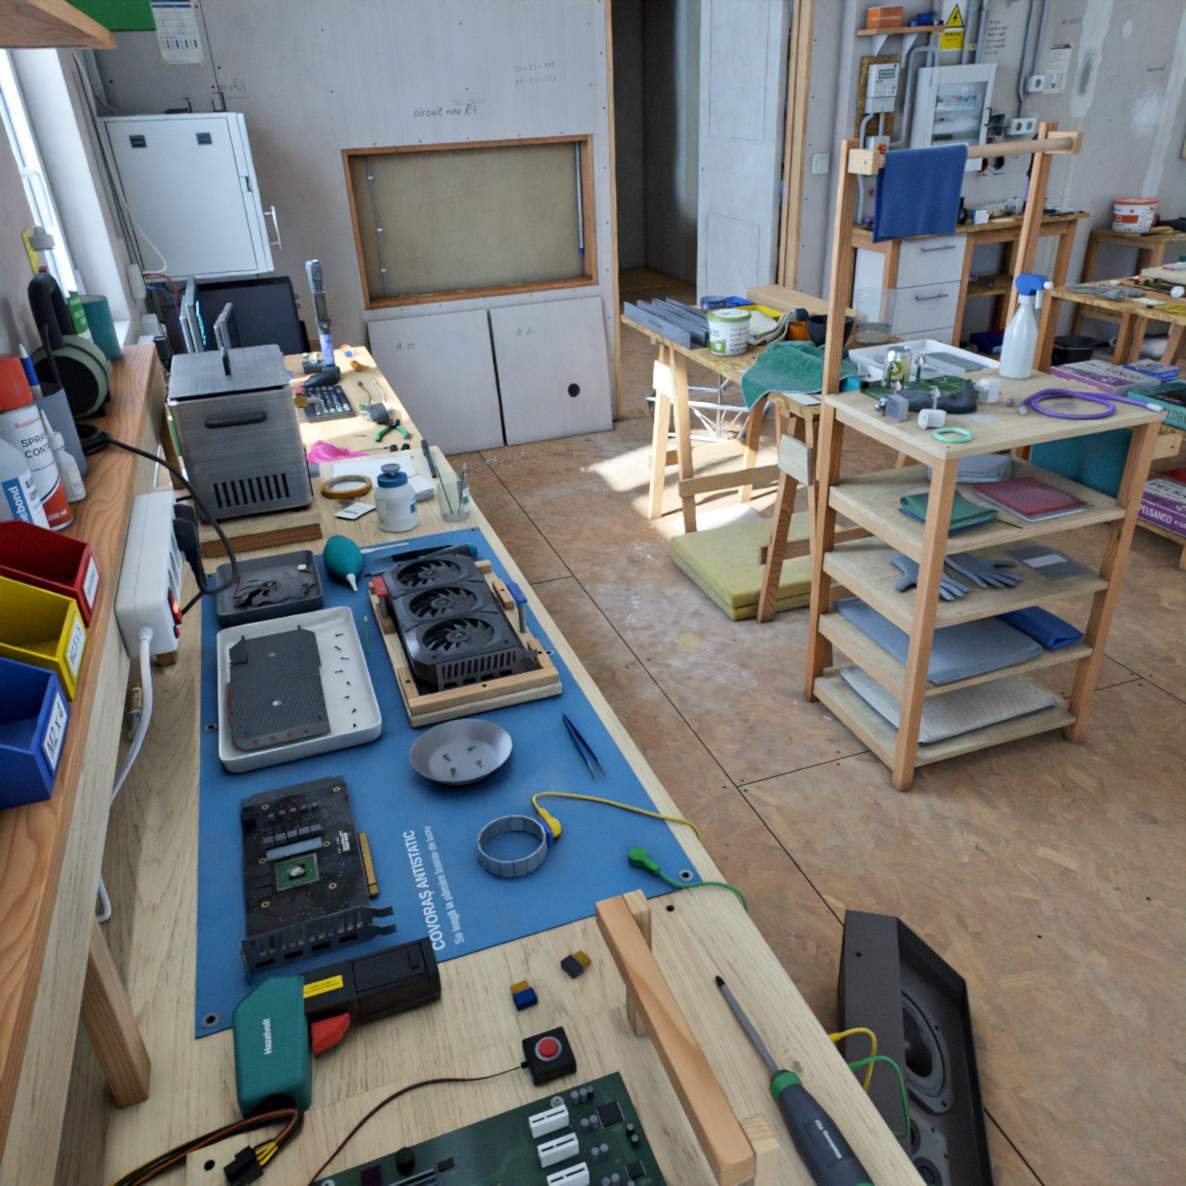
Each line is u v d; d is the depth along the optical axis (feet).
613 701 8.887
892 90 14.769
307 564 4.838
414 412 14.698
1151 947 6.226
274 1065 2.244
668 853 2.948
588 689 3.772
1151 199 17.238
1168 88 16.999
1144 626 9.669
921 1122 4.909
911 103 15.190
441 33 12.920
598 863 2.923
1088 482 7.632
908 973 5.712
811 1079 2.285
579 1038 2.337
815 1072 2.300
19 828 1.900
